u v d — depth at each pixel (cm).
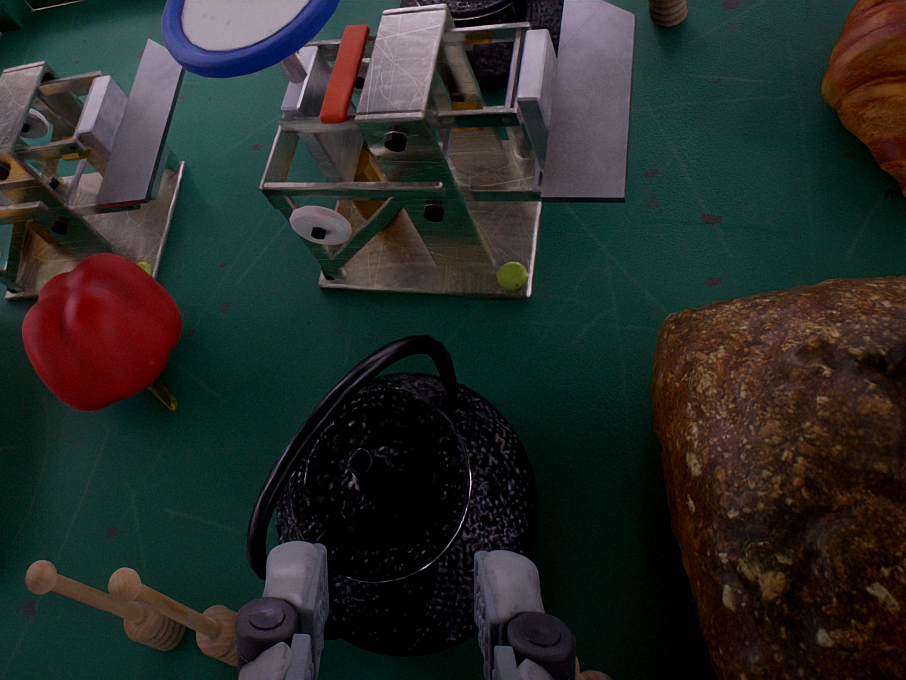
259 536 32.8
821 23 48.2
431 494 35.4
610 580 36.7
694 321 35.9
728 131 46.6
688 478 32.7
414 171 41.5
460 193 42.3
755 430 30.8
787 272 41.1
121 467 49.7
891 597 26.6
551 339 43.9
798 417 30.0
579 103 38.6
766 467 29.8
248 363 50.4
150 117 50.2
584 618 36.3
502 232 48.0
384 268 49.8
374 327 48.4
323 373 48.0
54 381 48.5
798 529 28.8
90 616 45.2
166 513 46.9
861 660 26.9
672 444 34.3
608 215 46.6
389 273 49.5
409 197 41.3
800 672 27.9
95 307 47.6
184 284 55.8
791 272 41.0
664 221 45.1
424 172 41.3
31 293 60.4
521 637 17.2
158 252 57.7
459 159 51.1
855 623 27.1
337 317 49.7
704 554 31.2
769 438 30.3
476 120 38.4
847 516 27.8
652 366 41.1
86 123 48.8
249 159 60.1
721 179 45.2
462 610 34.6
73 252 57.4
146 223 59.8
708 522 31.4
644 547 36.9
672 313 38.3
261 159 59.6
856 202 41.7
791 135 45.0
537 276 46.2
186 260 57.0
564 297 44.9
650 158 47.6
